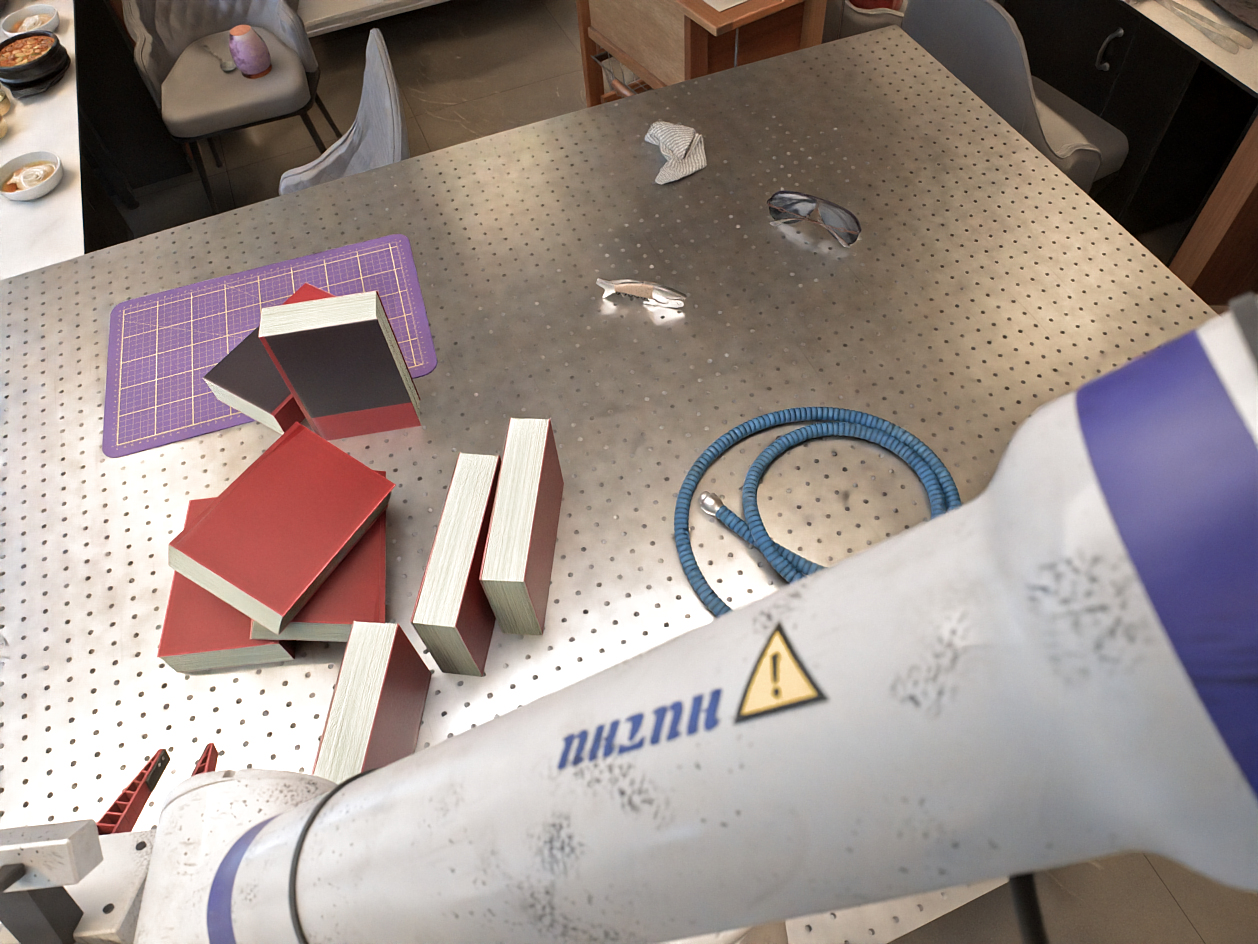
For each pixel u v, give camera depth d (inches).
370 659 31.76
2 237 64.10
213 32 100.49
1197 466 5.82
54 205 65.94
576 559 39.53
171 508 42.08
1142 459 6.14
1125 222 94.99
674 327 47.29
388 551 40.20
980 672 6.95
